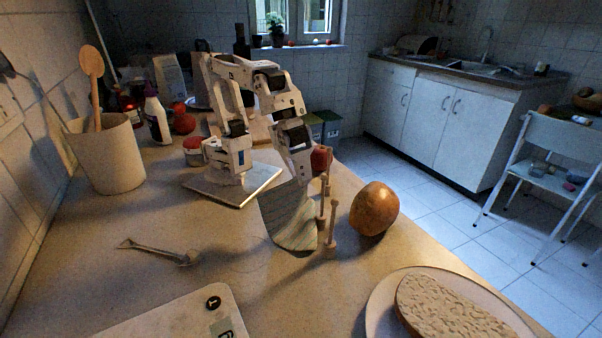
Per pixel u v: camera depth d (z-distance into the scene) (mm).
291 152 373
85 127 529
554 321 1220
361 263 398
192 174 605
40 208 441
